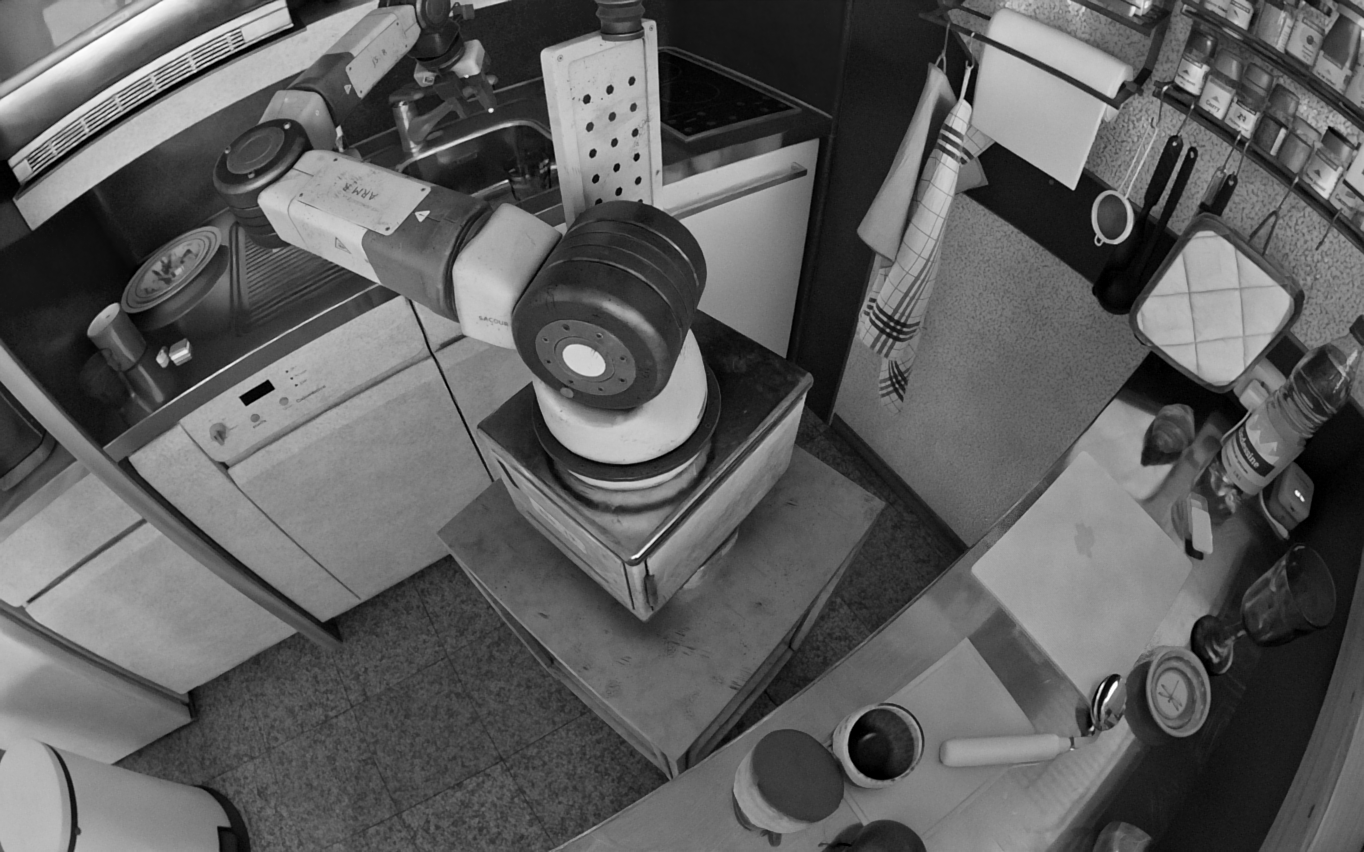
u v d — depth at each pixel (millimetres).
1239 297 507
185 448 776
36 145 445
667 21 1345
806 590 687
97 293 762
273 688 1280
